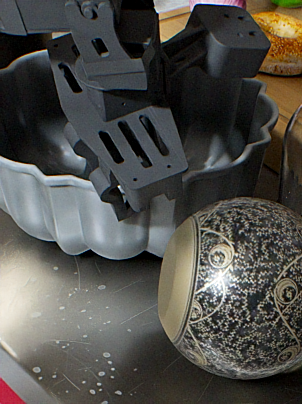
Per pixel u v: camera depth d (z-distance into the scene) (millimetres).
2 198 867
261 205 708
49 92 960
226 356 704
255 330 688
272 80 1036
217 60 684
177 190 687
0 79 909
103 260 871
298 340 705
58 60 721
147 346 792
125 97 682
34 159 955
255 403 751
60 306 822
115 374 766
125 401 746
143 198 677
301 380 772
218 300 683
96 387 755
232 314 683
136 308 825
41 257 869
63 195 794
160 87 690
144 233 821
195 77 957
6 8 608
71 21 606
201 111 973
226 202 716
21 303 823
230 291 680
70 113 697
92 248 836
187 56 687
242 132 941
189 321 698
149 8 658
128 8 660
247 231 687
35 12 609
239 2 1077
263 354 702
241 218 694
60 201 798
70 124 745
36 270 856
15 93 923
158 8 1257
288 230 696
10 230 896
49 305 823
